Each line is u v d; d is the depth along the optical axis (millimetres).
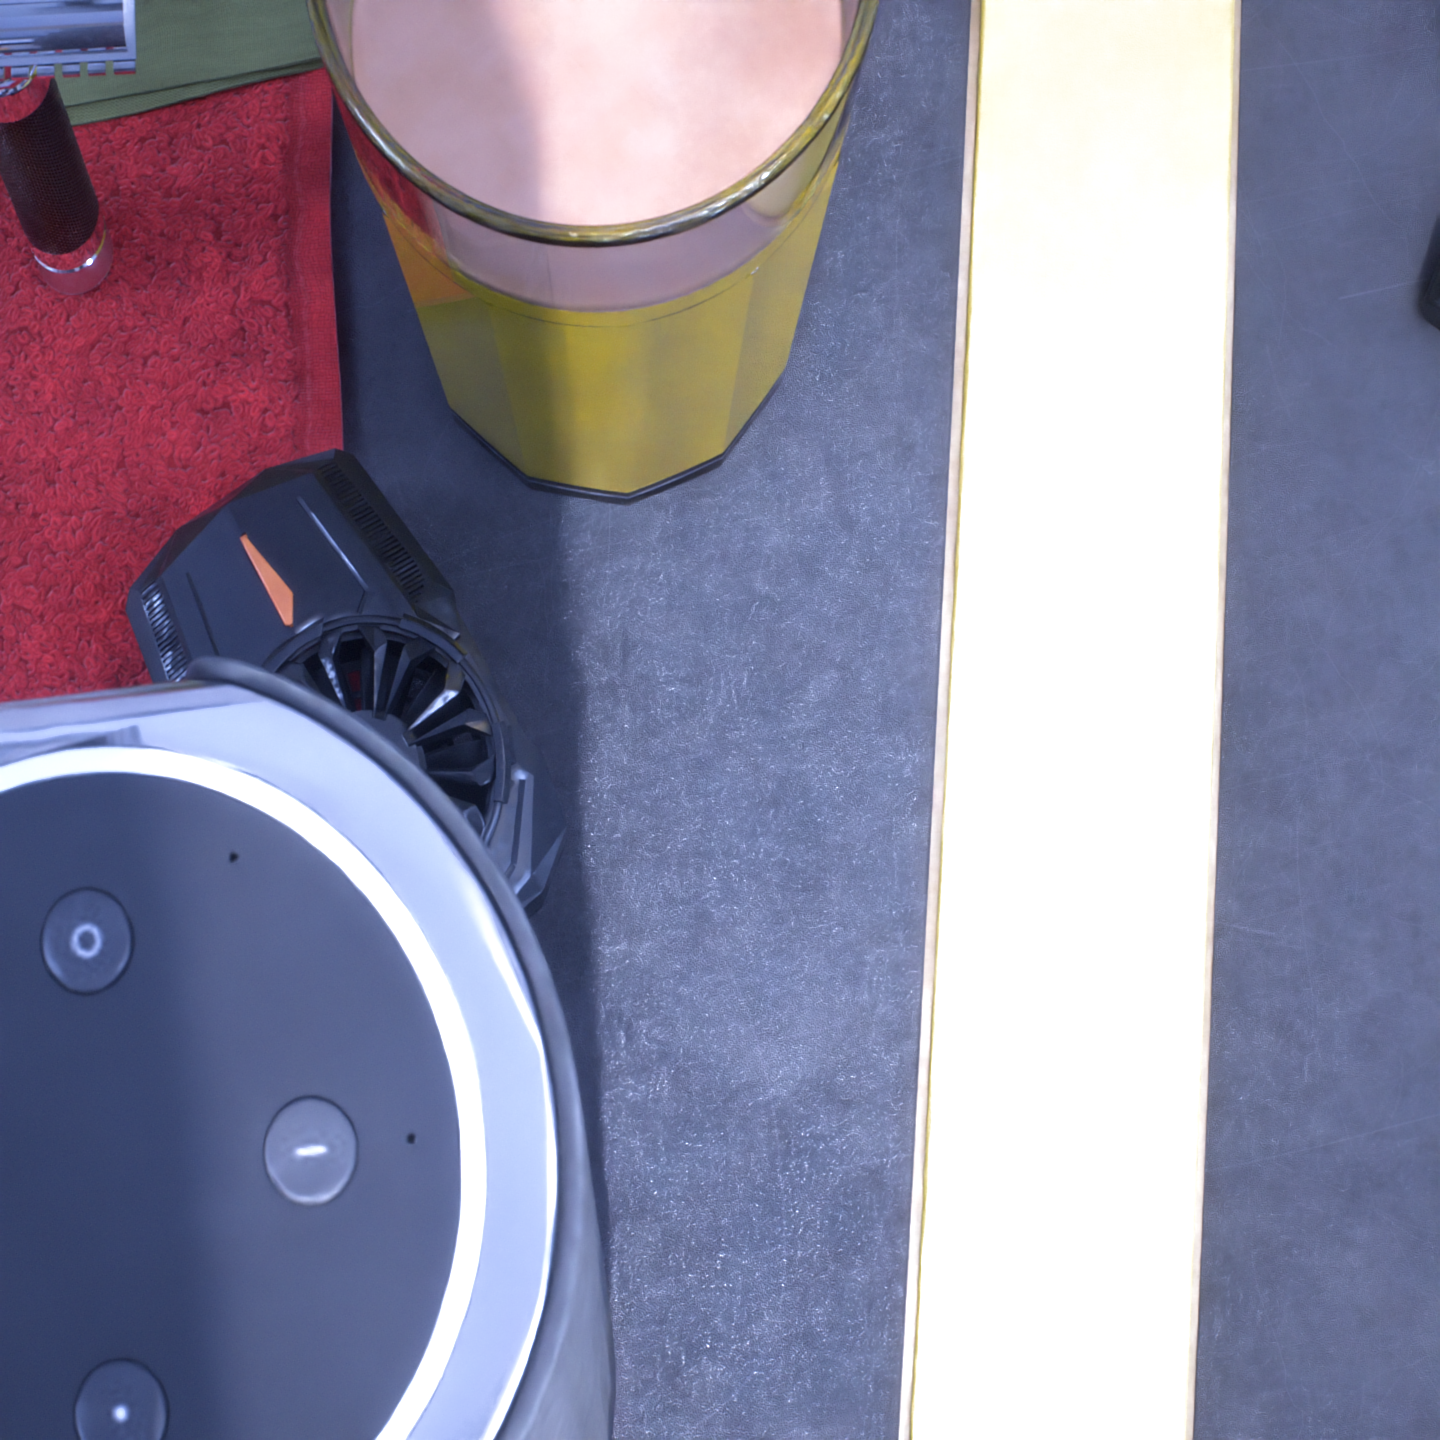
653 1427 662
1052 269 709
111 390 696
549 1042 432
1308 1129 777
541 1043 431
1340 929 786
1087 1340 666
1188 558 697
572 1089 431
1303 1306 769
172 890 435
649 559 695
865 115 714
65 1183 428
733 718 689
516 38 594
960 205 711
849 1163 672
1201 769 689
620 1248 668
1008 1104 675
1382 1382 766
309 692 441
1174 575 696
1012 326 706
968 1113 675
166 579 653
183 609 652
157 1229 428
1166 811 687
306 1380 423
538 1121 429
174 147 706
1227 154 714
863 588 695
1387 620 800
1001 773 688
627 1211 670
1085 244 710
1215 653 694
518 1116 429
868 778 687
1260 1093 779
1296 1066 780
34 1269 426
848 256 708
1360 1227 773
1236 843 790
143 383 696
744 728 689
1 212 703
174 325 699
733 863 683
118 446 694
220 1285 426
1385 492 807
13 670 684
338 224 708
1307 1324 769
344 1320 425
